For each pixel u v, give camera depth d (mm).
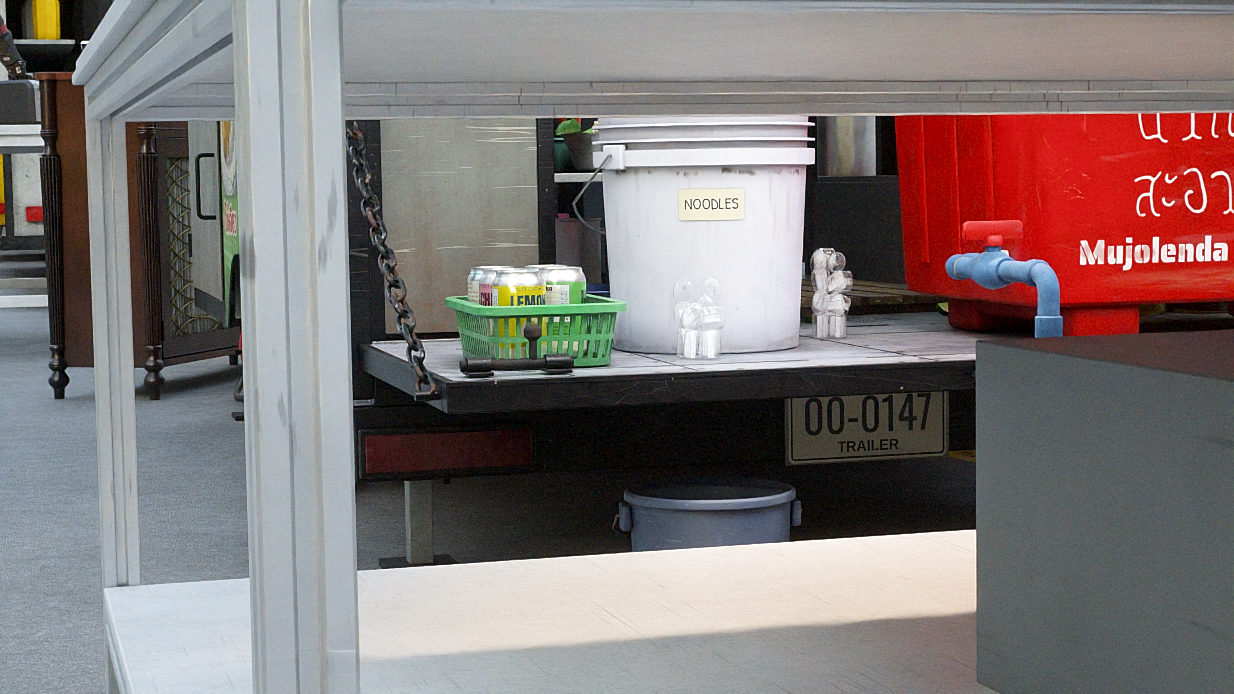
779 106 2079
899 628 1701
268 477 718
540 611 1792
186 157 6168
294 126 720
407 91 1976
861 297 3553
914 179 3094
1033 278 2553
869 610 1774
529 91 2009
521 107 2008
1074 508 1365
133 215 5940
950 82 2128
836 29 1367
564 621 1750
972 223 2668
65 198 5994
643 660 1603
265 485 718
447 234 3130
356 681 732
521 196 3157
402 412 3081
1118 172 2781
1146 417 1275
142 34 1168
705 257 2763
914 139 3082
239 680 1559
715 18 1256
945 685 1509
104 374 1918
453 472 3093
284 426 719
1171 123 2794
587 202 5188
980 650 1506
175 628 1747
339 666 730
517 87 2005
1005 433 1455
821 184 4943
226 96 1932
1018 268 2591
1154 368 1265
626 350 2842
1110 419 1316
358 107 1965
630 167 2786
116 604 1852
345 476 726
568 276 2681
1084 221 2775
